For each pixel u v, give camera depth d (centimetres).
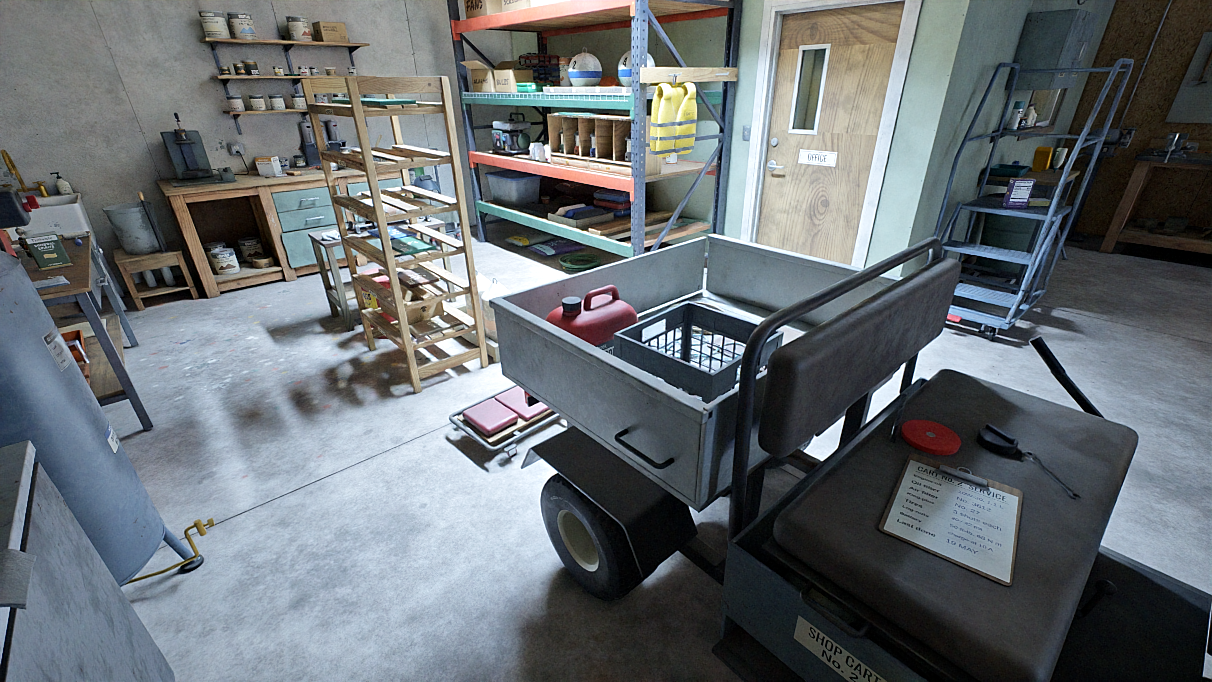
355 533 210.4
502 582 188.6
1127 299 414.2
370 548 203.5
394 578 191.0
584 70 405.4
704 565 165.2
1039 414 145.0
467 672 160.2
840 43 359.6
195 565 195.9
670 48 360.5
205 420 283.6
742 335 152.6
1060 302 411.0
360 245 300.3
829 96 375.6
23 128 394.8
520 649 166.3
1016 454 129.9
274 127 494.3
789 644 115.9
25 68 386.3
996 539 105.9
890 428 140.1
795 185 415.5
